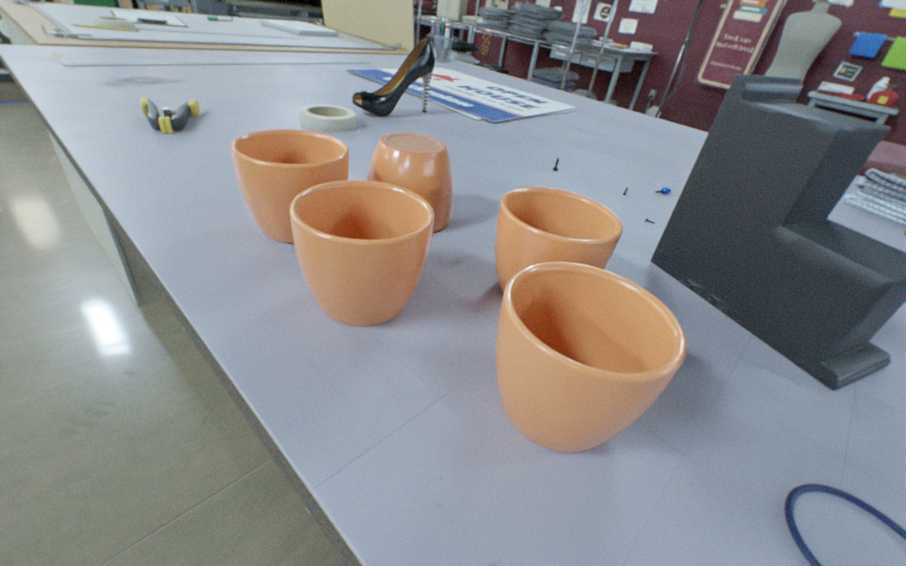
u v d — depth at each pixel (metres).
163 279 0.394
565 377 0.237
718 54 4.410
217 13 4.984
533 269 0.311
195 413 1.269
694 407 0.353
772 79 0.444
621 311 0.321
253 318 0.368
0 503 1.004
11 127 2.821
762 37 4.124
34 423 1.176
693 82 4.937
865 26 3.868
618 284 0.316
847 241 0.400
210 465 1.147
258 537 1.020
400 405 0.313
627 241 0.602
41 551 0.938
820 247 0.384
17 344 1.386
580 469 0.290
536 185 0.739
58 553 0.939
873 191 0.869
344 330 0.371
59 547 0.949
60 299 1.581
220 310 0.370
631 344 0.316
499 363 0.288
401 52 1.933
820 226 0.425
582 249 0.363
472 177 0.728
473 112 1.101
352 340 0.362
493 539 0.245
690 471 0.301
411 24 1.946
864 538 0.277
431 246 0.513
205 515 1.044
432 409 0.314
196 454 1.167
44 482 1.055
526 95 1.417
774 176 0.410
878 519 0.290
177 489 1.085
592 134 1.116
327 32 1.969
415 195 0.390
